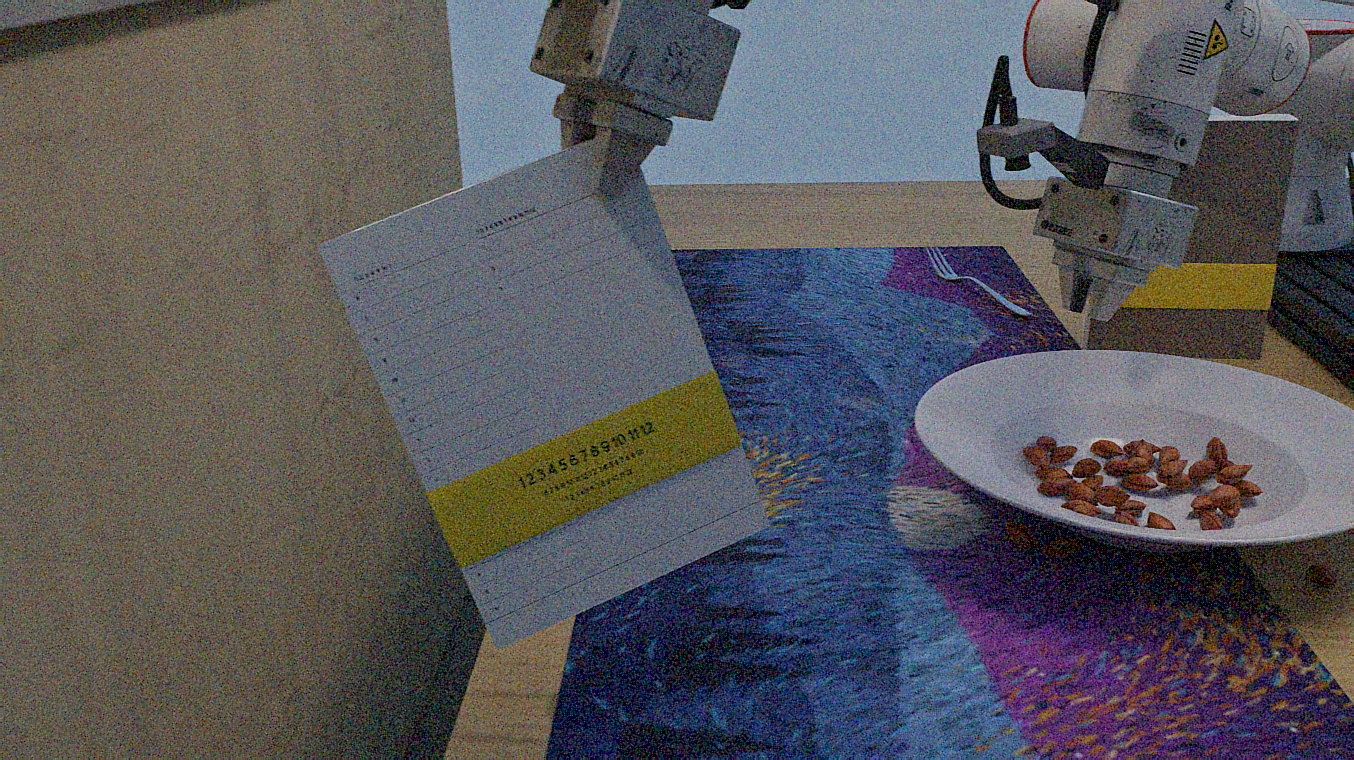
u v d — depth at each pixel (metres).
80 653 0.882
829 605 0.721
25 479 0.815
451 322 0.556
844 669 0.661
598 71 0.516
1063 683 0.645
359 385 1.527
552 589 0.593
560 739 0.612
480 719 0.629
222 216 1.126
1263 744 0.596
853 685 0.648
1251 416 0.859
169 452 1.020
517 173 0.551
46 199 0.841
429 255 0.548
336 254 0.538
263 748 1.218
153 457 0.992
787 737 0.609
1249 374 0.890
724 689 0.647
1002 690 0.641
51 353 0.846
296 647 1.309
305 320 1.339
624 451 0.588
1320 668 0.652
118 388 0.937
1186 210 0.801
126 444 0.949
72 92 0.874
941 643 0.682
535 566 0.588
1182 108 0.780
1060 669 0.657
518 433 0.574
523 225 0.556
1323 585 0.730
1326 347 1.054
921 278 1.319
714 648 0.682
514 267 0.559
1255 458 0.831
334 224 1.435
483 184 0.548
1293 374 1.042
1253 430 0.846
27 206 0.818
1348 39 1.163
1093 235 0.805
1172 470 0.812
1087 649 0.673
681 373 0.589
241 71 1.170
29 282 0.820
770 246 1.455
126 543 0.948
